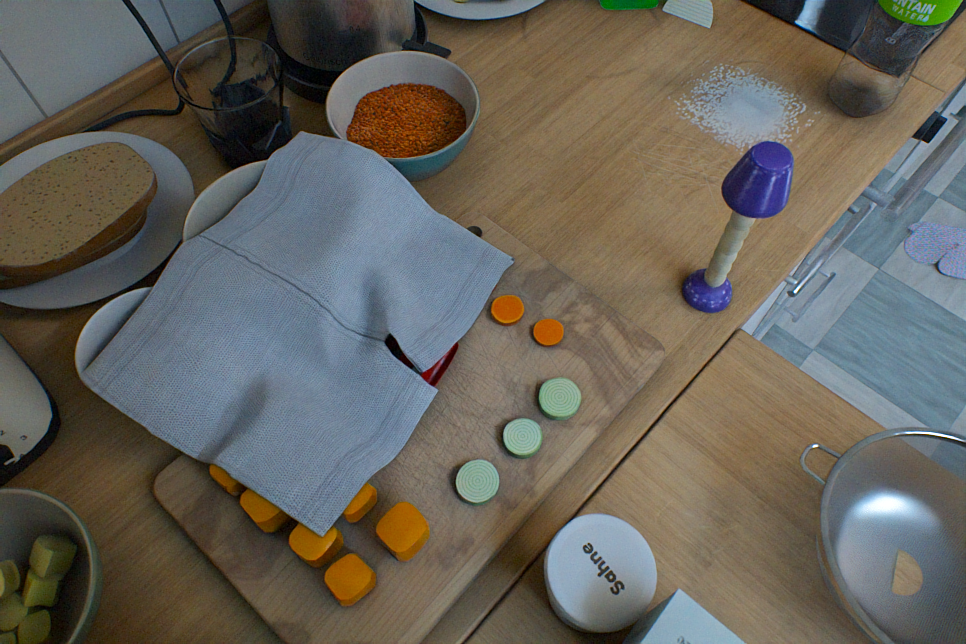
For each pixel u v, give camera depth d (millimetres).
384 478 519
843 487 536
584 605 428
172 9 721
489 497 504
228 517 505
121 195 617
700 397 572
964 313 1678
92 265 626
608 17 804
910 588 501
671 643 381
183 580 501
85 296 598
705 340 598
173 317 545
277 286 541
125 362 526
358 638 466
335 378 553
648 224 659
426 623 470
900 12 624
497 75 757
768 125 721
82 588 487
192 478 519
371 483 517
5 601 470
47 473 539
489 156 700
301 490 486
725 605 494
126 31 700
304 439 502
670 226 658
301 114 727
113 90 713
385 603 476
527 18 803
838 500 531
